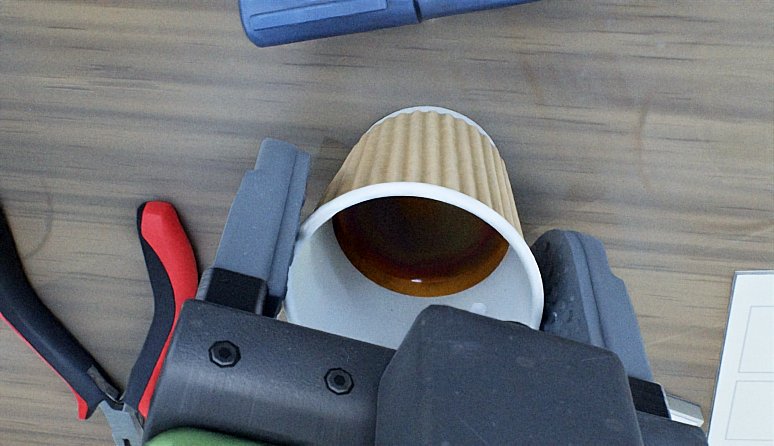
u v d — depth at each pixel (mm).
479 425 84
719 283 226
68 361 265
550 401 90
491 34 195
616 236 222
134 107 219
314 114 213
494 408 86
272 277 127
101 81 216
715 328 235
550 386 92
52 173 236
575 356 97
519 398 89
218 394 99
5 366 286
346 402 105
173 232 231
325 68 206
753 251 219
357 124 213
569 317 154
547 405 90
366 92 208
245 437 100
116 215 241
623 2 187
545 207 220
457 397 86
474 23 194
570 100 202
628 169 210
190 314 107
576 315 152
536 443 85
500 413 86
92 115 223
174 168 229
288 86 210
